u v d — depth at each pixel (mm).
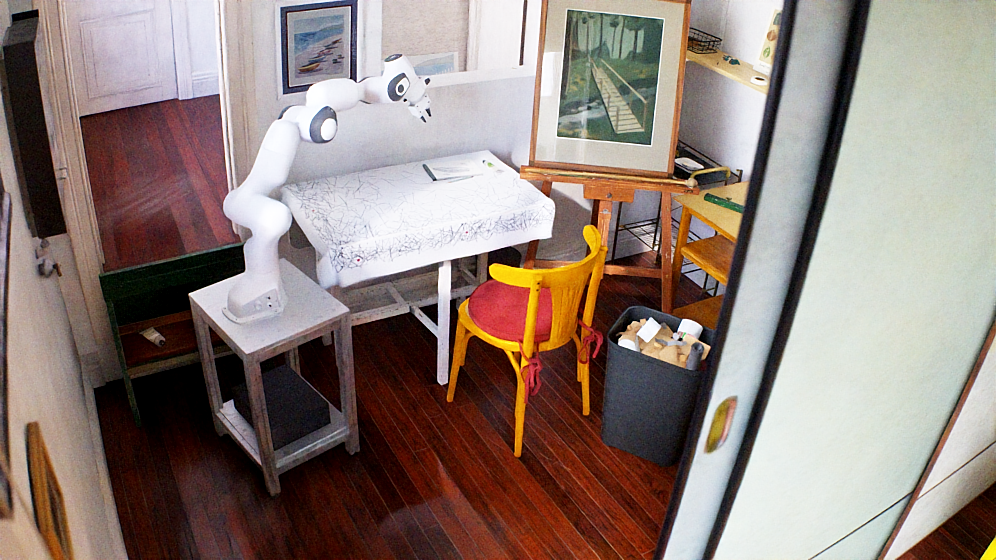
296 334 2482
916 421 2020
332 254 2712
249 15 2712
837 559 2269
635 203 4221
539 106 3194
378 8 2987
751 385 1483
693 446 1481
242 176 3035
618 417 2975
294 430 2750
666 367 2747
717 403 1450
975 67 1323
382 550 2575
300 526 2628
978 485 2756
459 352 3106
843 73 1147
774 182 1216
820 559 2173
